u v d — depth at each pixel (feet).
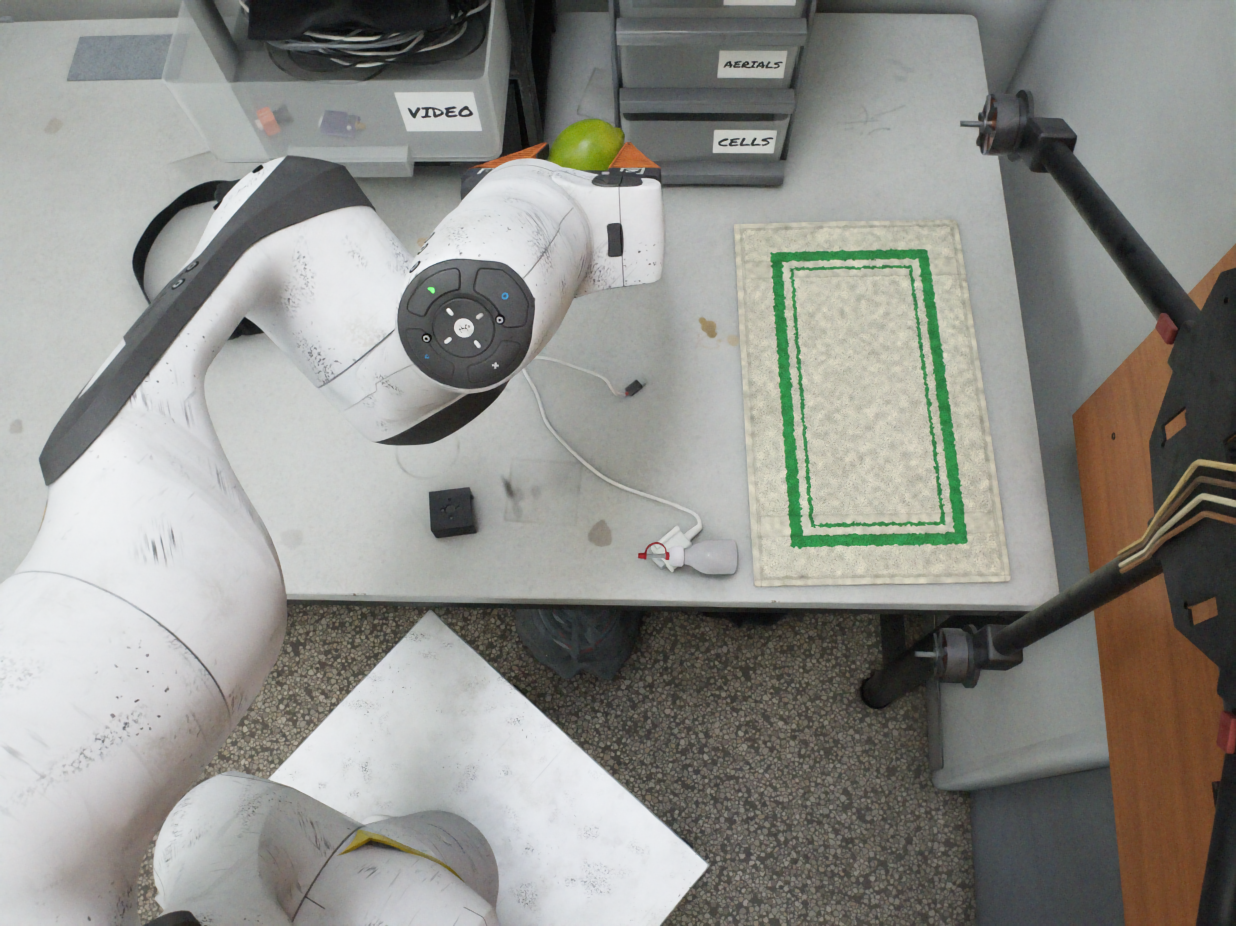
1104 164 3.468
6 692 1.077
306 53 3.155
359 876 2.088
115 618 1.175
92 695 1.117
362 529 3.306
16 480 3.399
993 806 4.885
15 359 3.573
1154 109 3.100
